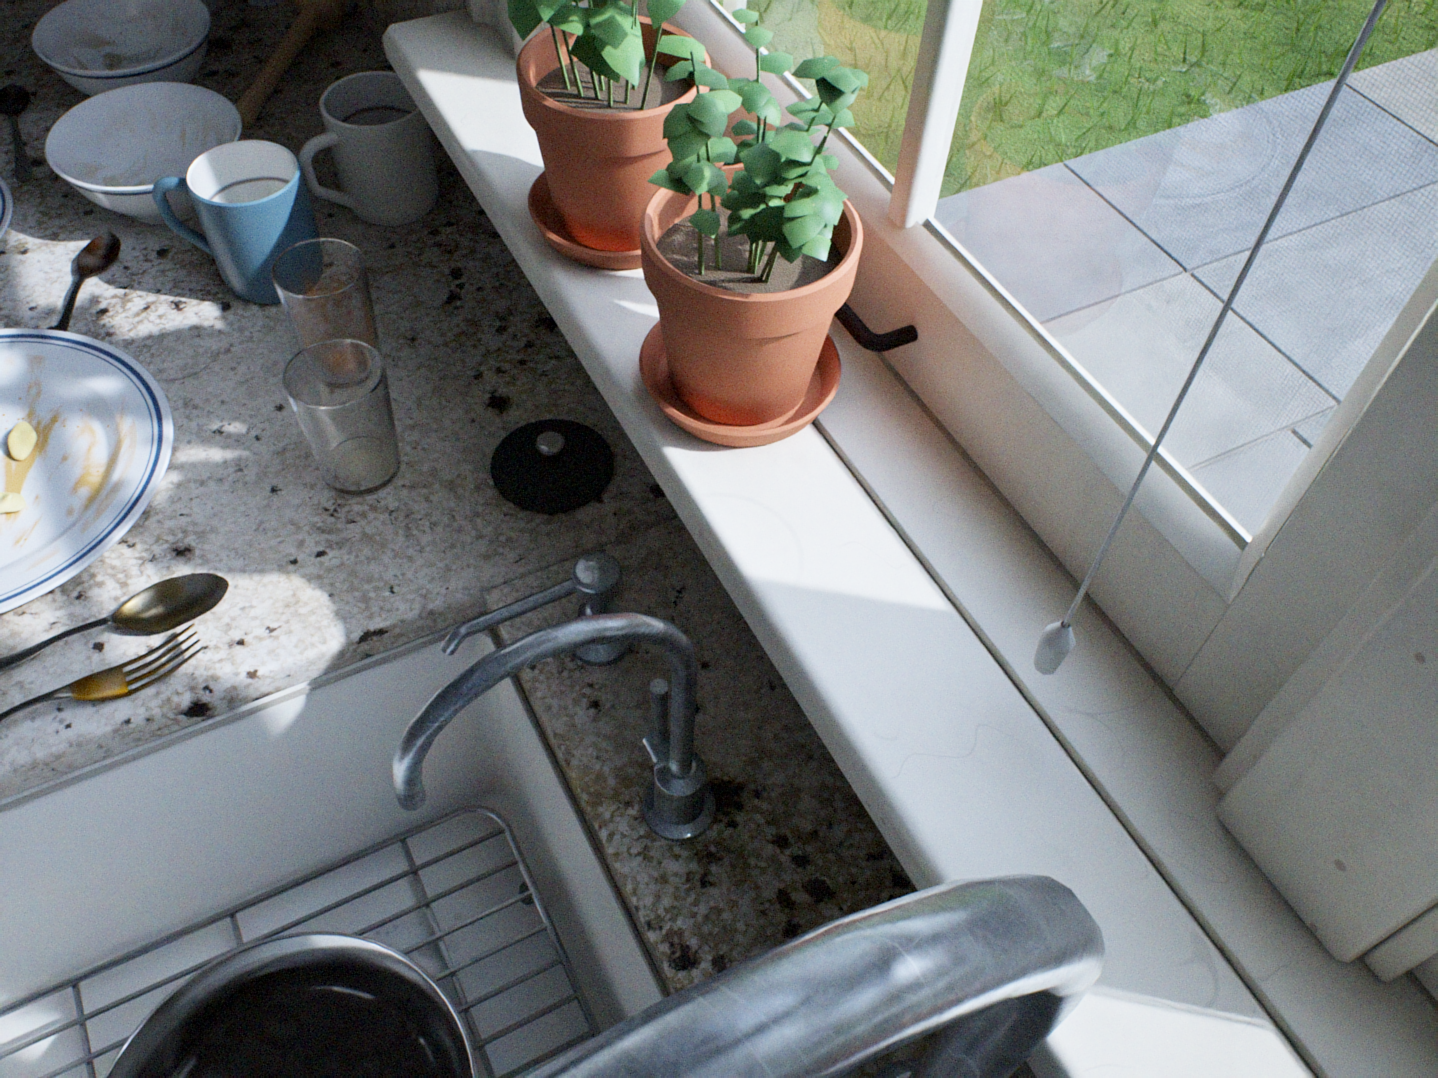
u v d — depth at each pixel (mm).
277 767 784
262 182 912
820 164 469
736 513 555
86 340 855
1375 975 432
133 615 729
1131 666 511
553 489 802
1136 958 432
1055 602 531
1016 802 469
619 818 664
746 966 207
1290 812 426
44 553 741
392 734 820
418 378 874
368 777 845
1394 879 391
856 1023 202
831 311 526
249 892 881
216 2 1176
